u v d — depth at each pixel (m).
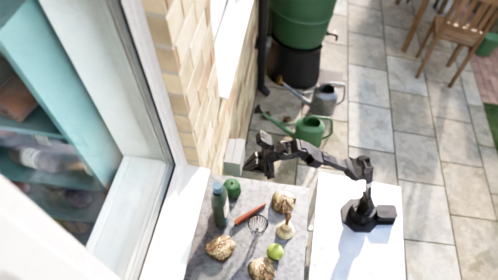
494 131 3.265
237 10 1.735
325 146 2.783
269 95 2.948
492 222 2.723
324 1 2.393
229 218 1.305
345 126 2.939
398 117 3.124
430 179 2.824
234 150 1.748
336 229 1.562
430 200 2.713
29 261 0.452
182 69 0.899
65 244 0.551
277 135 2.742
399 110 3.175
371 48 3.574
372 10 3.944
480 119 3.336
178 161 1.136
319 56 2.880
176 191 1.127
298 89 3.055
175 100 0.958
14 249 0.422
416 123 3.131
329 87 2.864
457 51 3.502
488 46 3.794
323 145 2.784
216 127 1.436
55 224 0.520
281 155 1.022
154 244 1.005
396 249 1.570
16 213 0.438
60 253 0.540
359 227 1.580
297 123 2.576
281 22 2.550
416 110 3.221
